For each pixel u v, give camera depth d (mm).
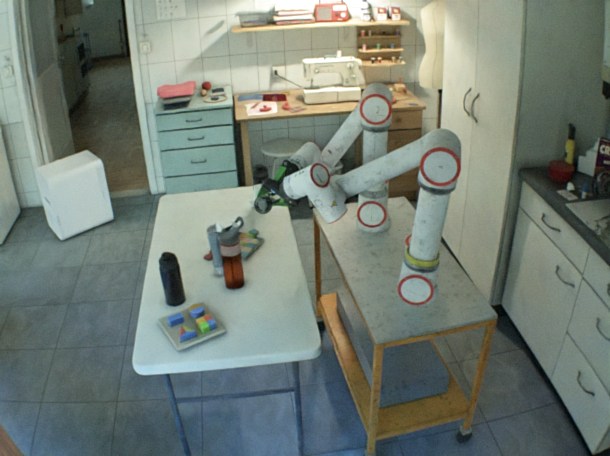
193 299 1921
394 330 1786
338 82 4165
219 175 3893
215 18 3810
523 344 2664
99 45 9234
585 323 1960
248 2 3788
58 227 3689
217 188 3938
